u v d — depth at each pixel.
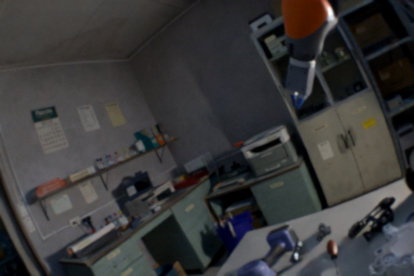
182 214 2.237
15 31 1.525
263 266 0.509
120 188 2.572
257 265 0.506
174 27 2.979
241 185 2.345
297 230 0.756
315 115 2.053
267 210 2.259
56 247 1.721
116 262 1.518
